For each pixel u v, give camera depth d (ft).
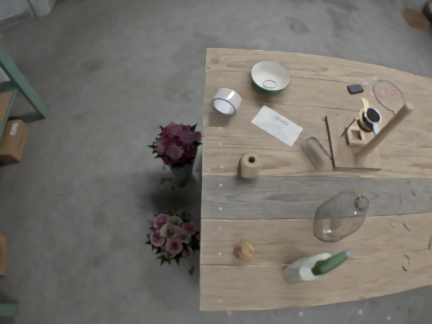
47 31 8.086
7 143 5.981
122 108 6.874
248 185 3.119
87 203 6.021
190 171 5.829
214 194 3.078
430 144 3.376
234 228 2.956
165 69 7.315
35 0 7.682
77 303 5.241
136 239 5.785
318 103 3.517
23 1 7.429
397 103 3.594
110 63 7.414
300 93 3.562
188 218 5.966
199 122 6.751
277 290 2.735
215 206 3.033
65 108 6.888
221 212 3.012
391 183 3.155
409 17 8.484
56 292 5.290
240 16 8.162
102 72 7.299
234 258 2.848
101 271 5.519
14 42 8.004
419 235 2.920
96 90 7.079
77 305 5.225
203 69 7.323
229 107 3.415
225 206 3.035
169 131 4.844
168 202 6.076
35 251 5.580
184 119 6.774
